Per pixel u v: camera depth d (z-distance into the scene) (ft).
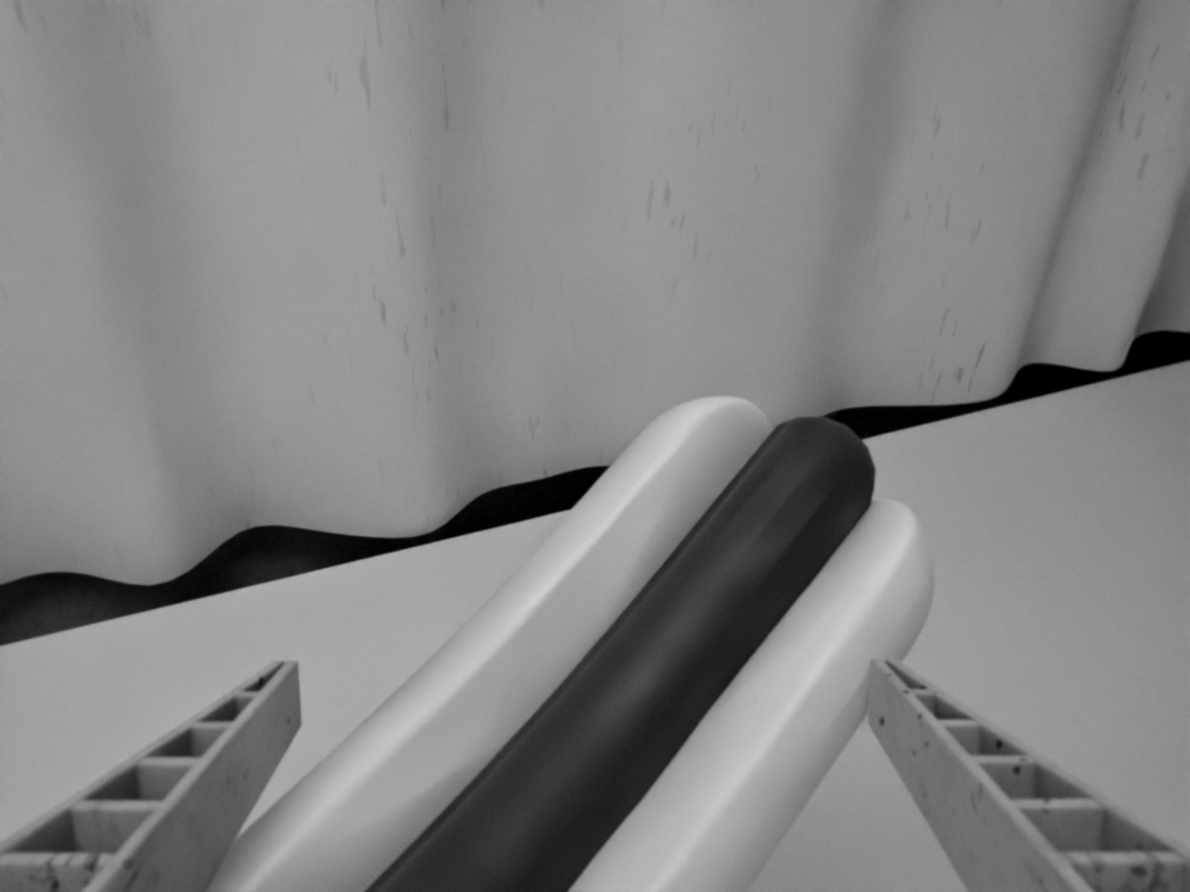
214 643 1.325
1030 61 1.527
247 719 0.454
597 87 1.323
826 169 1.471
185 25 1.108
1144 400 1.909
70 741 1.188
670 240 1.454
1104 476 1.700
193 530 1.421
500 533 1.528
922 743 0.450
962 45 1.503
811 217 1.507
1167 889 0.328
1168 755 1.222
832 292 1.642
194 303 1.286
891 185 1.606
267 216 1.233
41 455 1.307
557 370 1.542
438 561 1.471
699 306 1.526
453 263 1.333
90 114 1.074
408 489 1.463
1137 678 1.325
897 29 1.433
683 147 1.377
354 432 1.405
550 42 1.263
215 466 1.421
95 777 1.149
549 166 1.353
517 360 1.503
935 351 1.804
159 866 0.357
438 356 1.376
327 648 1.324
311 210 1.221
